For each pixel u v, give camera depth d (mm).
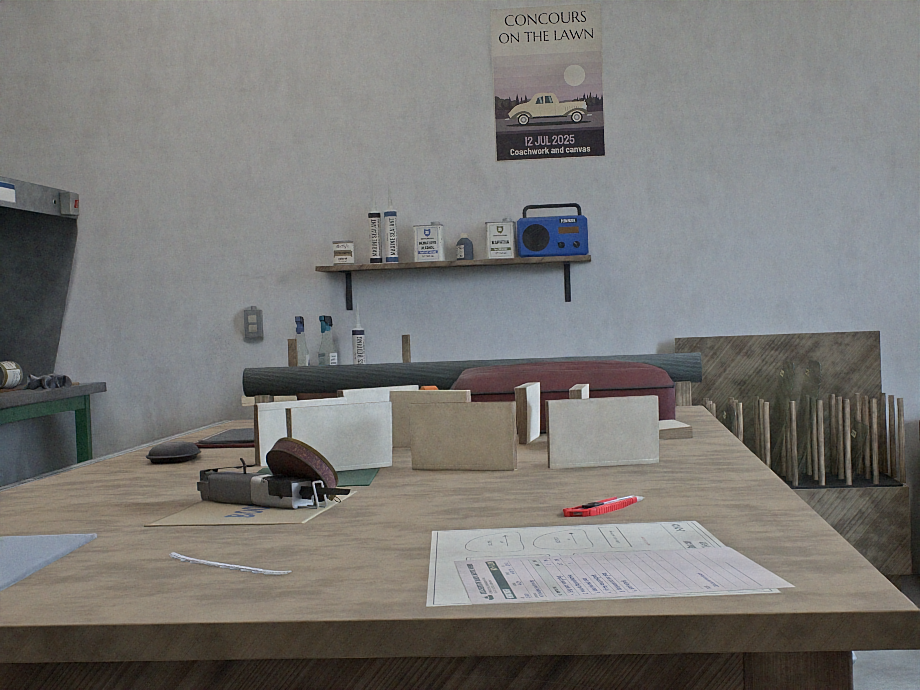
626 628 1147
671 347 5794
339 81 5895
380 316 5905
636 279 5800
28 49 6018
